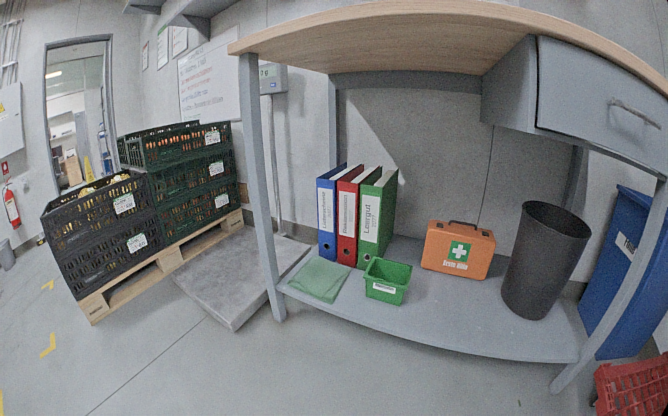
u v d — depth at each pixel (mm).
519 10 190
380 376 600
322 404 522
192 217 1160
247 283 913
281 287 745
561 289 413
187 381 530
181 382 520
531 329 453
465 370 558
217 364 618
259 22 1036
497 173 764
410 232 1044
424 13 272
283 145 1236
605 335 219
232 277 944
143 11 1343
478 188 825
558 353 339
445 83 718
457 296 653
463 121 774
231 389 541
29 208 903
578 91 188
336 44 485
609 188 461
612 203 461
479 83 653
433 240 751
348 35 417
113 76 1662
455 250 719
